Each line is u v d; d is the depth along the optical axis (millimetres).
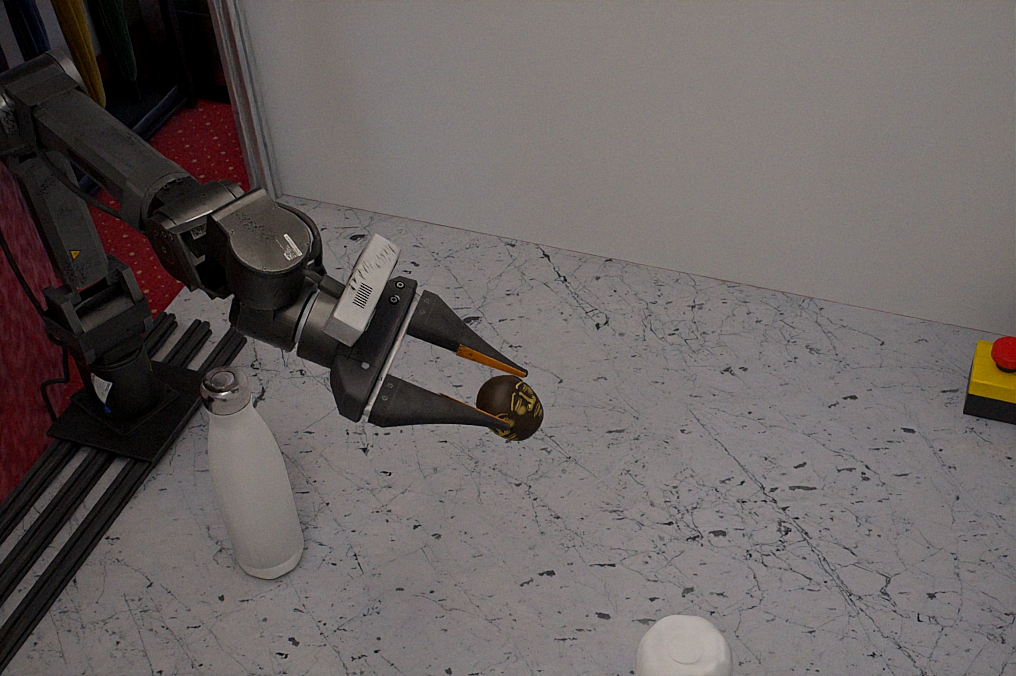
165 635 1271
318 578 1314
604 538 1336
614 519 1354
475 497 1383
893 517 1341
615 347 1542
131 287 1363
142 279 2882
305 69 1628
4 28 3001
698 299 1598
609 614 1268
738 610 1266
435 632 1261
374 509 1376
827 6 1334
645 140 1522
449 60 1543
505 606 1280
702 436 1433
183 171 1051
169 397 1466
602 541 1333
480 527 1353
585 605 1277
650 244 1624
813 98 1409
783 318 1567
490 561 1321
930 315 1548
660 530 1341
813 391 1476
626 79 1475
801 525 1338
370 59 1582
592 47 1463
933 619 1249
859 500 1359
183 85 3329
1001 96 1333
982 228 1444
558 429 1449
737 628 1251
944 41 1315
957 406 1450
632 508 1363
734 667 1220
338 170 1724
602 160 1563
